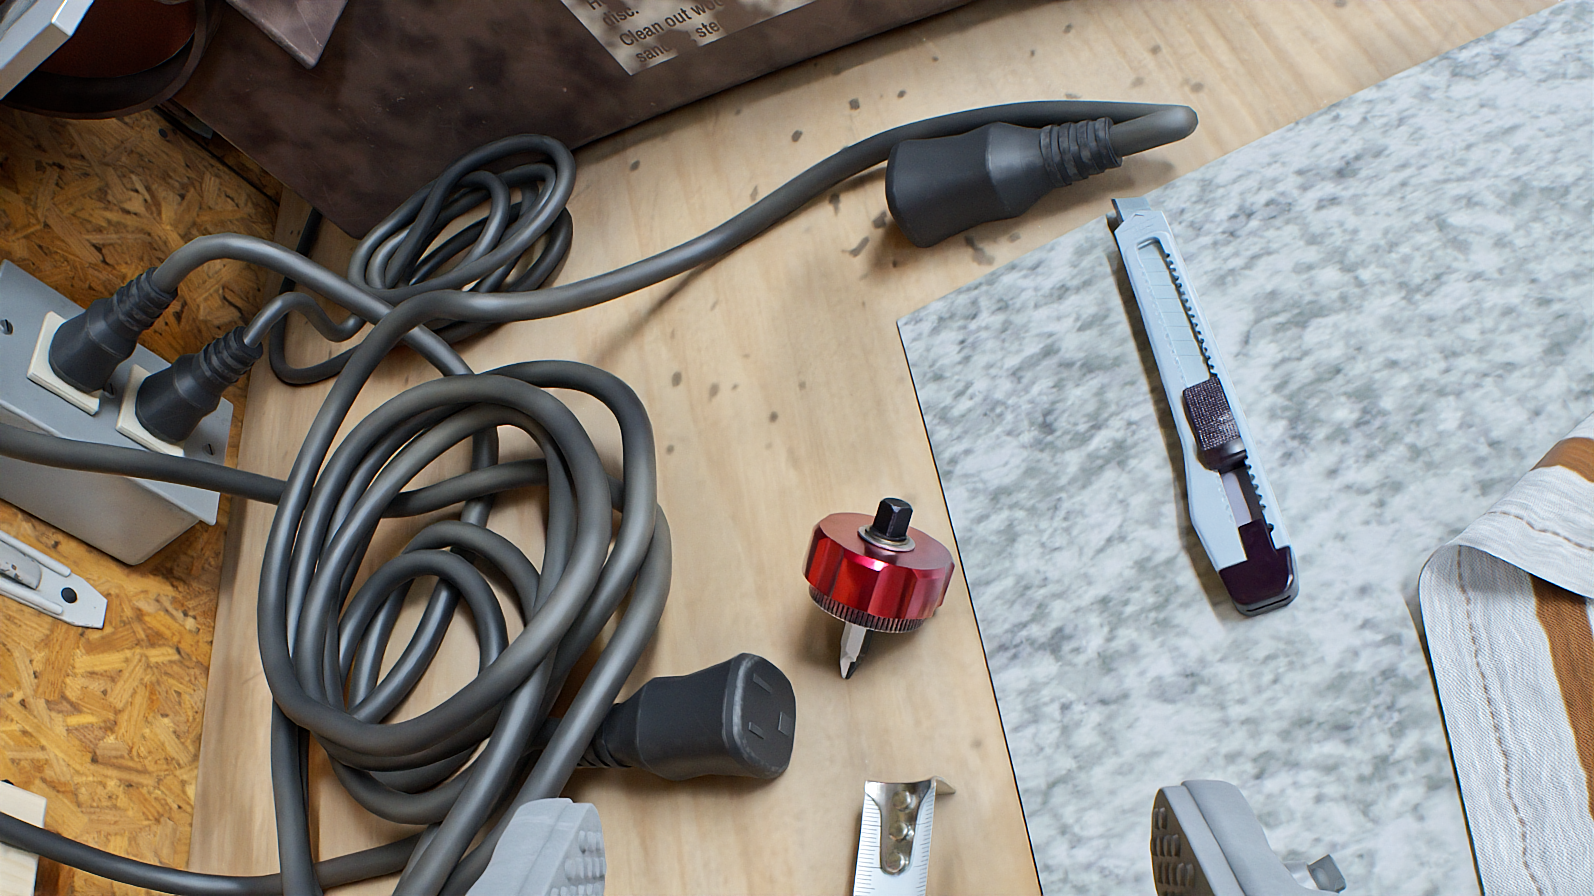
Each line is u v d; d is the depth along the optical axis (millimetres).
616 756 337
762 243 409
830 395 365
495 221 453
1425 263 266
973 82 379
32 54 342
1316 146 294
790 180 397
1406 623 243
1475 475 244
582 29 422
